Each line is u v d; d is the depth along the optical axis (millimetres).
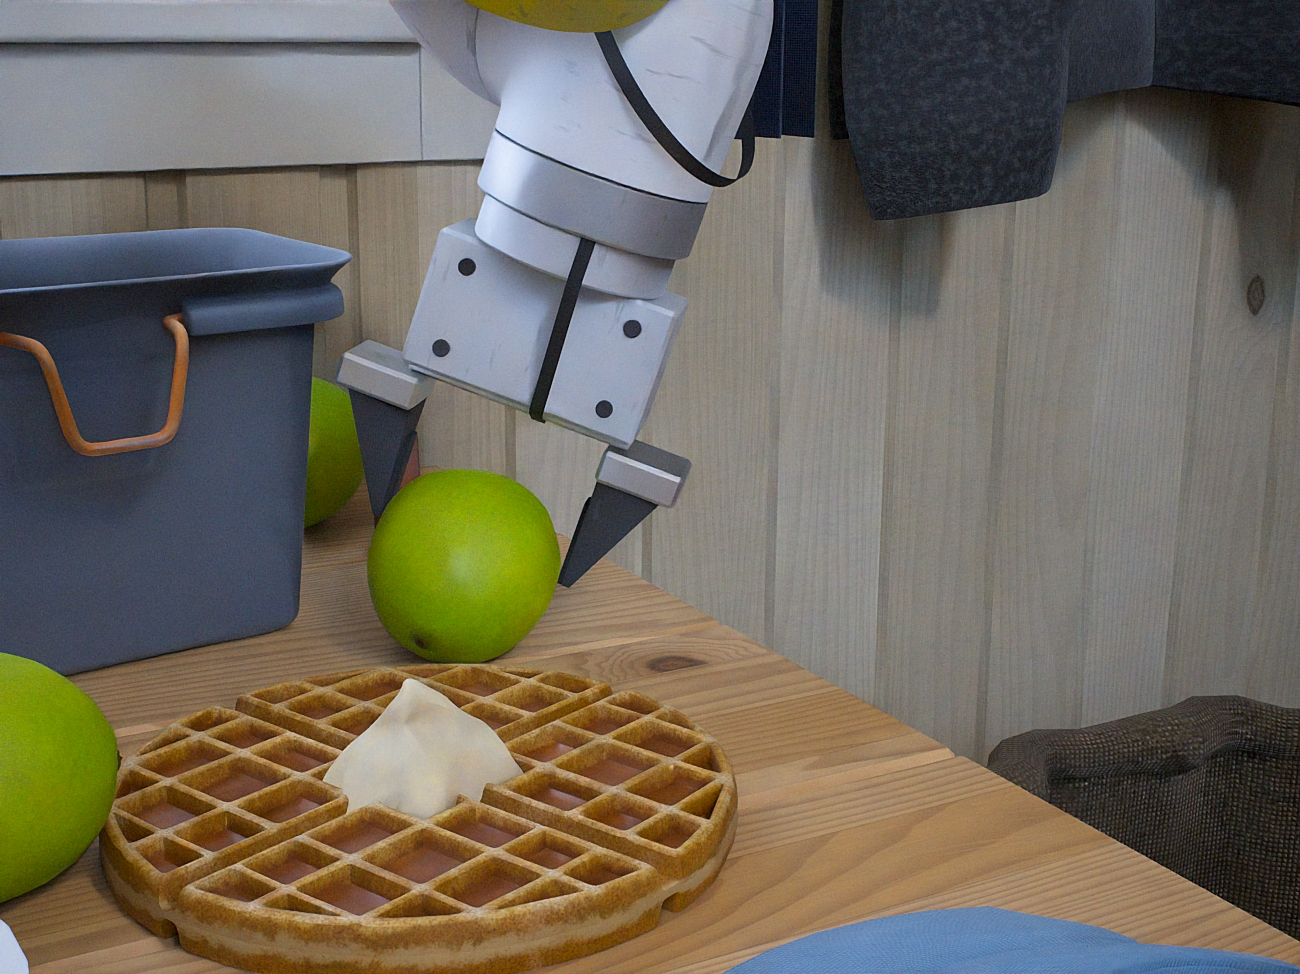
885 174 953
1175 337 1186
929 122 940
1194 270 1191
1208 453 1226
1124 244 1145
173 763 519
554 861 463
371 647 651
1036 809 522
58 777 442
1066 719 1226
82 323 579
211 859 452
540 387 610
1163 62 1075
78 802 448
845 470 1075
